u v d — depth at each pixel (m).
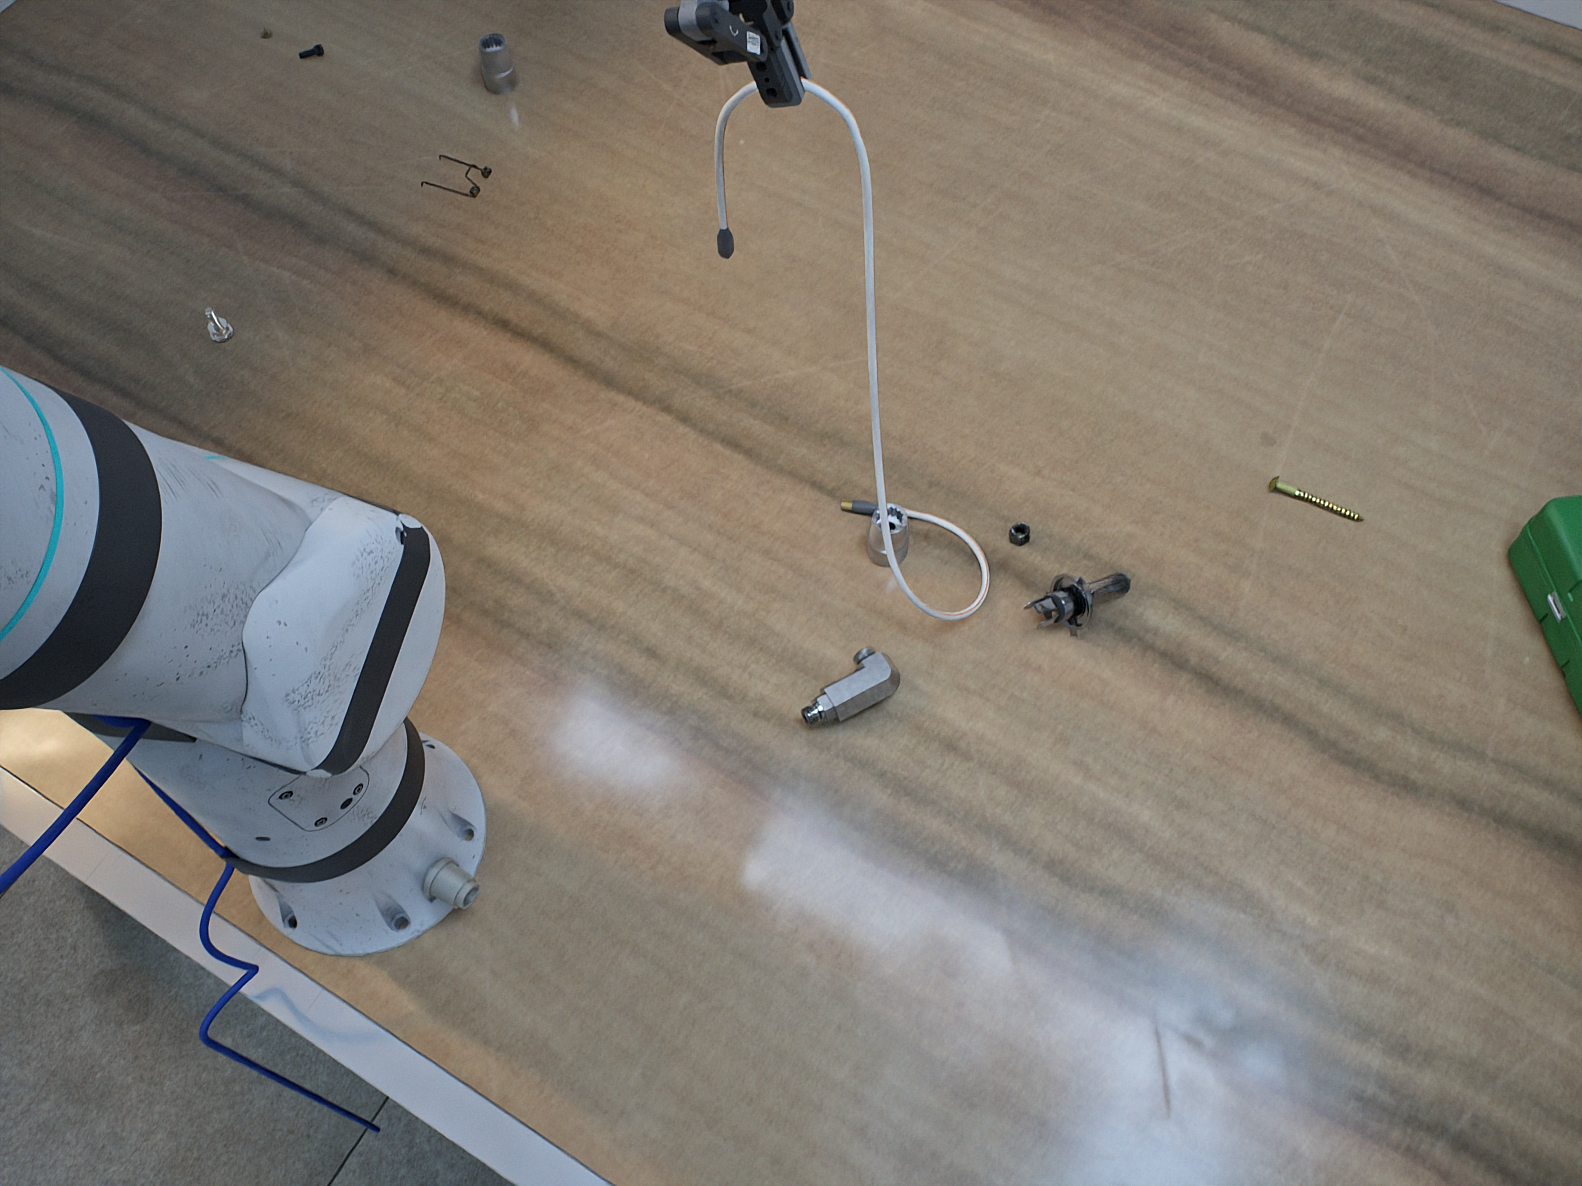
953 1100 0.847
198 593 0.468
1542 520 0.970
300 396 1.119
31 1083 1.695
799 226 1.198
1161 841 0.924
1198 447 1.078
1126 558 1.031
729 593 1.023
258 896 0.908
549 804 0.945
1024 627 1.004
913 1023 0.870
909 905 0.906
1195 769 0.948
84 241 1.206
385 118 1.273
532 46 1.316
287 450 1.093
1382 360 1.115
